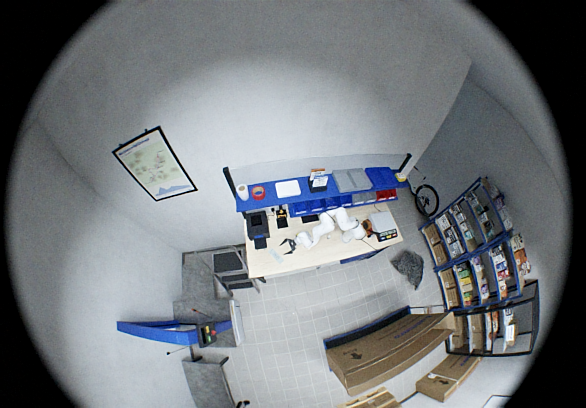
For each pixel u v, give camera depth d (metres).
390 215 1.623
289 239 1.428
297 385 1.465
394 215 2.747
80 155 0.423
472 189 1.461
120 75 0.261
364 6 0.217
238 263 1.682
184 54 0.359
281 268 1.435
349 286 2.172
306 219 1.658
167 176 0.965
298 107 0.782
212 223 1.705
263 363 1.638
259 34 0.379
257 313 1.994
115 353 0.479
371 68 0.559
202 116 0.693
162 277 1.631
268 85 0.634
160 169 0.888
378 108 0.811
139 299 1.100
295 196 1.195
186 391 0.991
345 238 1.498
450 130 1.597
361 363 0.985
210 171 1.067
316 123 0.899
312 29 0.376
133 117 0.503
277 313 2.002
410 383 1.223
